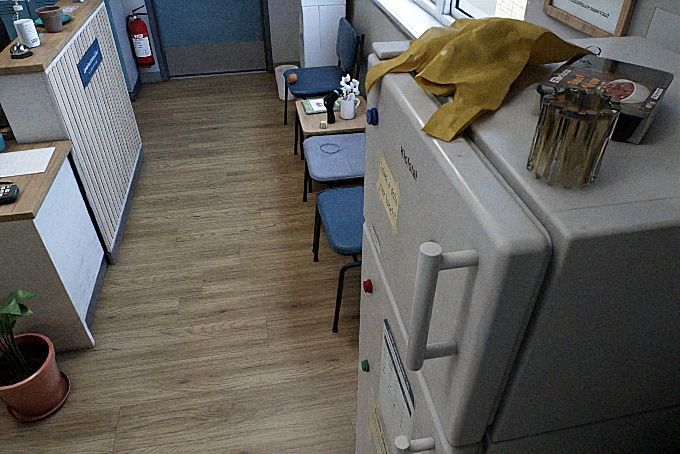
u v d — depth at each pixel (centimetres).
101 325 225.2
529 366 56.7
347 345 216.1
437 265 48.7
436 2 253.7
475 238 49.8
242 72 478.3
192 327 224.4
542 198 49.3
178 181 322.7
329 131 285.6
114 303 236.2
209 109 411.5
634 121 56.2
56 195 201.4
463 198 51.8
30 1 360.9
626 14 98.0
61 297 194.9
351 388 198.8
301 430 184.4
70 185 217.5
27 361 184.3
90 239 234.8
